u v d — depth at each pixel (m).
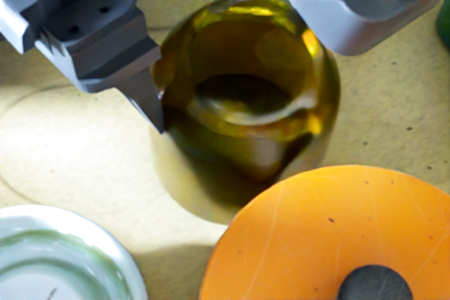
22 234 0.475
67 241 0.476
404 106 0.531
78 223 0.470
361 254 0.371
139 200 0.501
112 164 0.507
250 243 0.373
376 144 0.521
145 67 0.377
